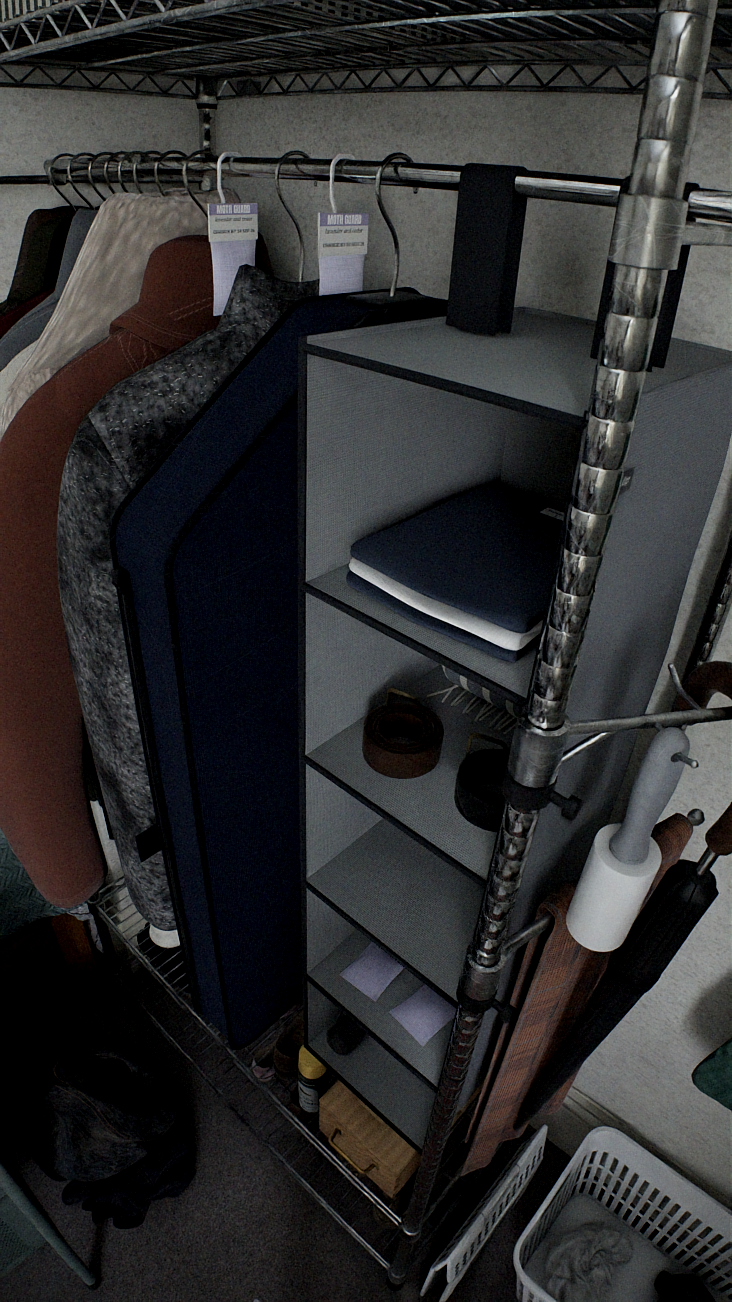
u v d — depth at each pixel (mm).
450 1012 883
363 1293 1221
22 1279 1180
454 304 573
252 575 578
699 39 267
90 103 926
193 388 624
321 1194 1370
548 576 575
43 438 691
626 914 546
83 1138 1201
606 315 341
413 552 593
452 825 655
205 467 541
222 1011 851
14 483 685
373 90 828
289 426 547
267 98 977
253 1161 1414
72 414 705
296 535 601
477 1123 973
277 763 710
